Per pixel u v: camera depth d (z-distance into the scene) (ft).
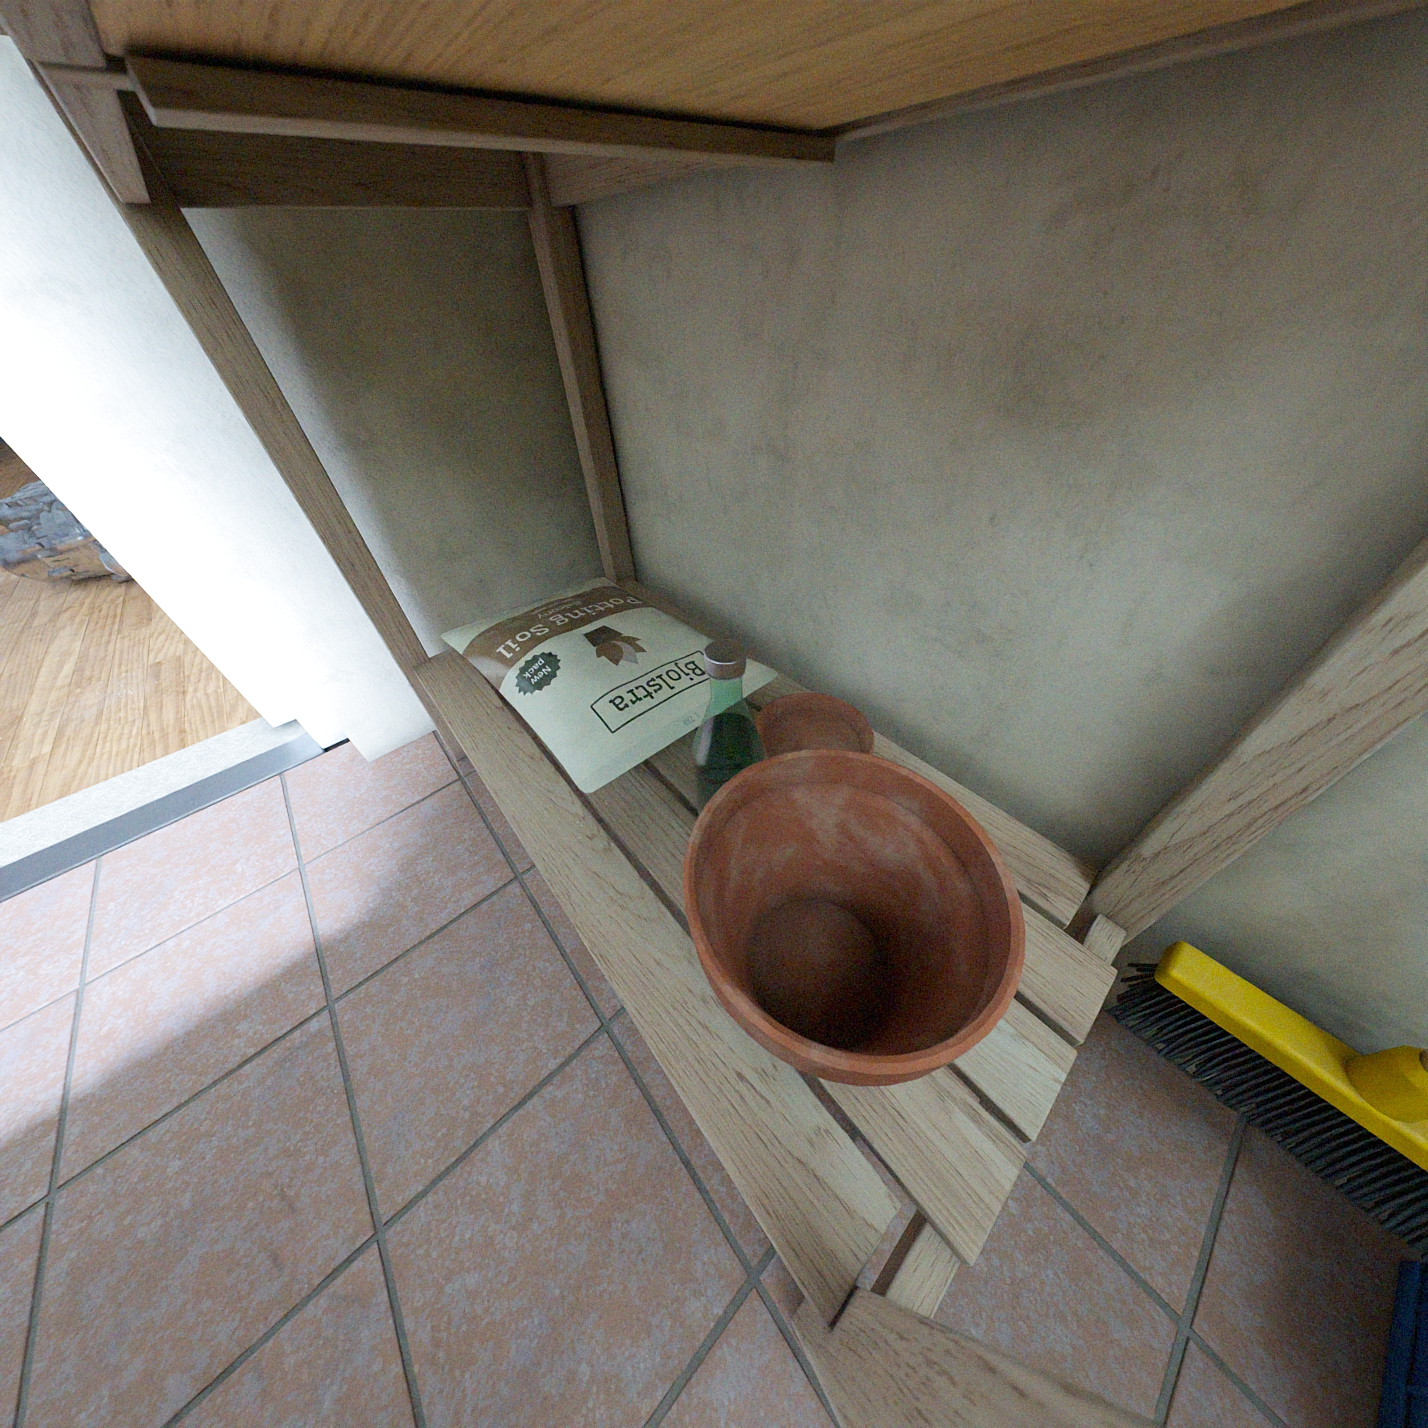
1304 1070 1.157
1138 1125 1.601
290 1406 1.273
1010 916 0.898
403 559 2.575
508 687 2.021
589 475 2.706
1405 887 1.055
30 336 1.570
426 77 0.678
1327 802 1.089
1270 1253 1.388
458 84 0.709
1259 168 0.791
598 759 1.690
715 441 2.045
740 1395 1.254
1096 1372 1.256
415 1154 1.630
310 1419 1.257
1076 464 1.152
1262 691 1.086
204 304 1.538
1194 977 1.292
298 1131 1.688
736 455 1.989
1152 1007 1.399
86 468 1.965
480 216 2.134
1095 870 1.529
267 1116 1.723
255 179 1.527
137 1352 1.350
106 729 3.318
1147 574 1.146
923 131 1.085
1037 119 0.949
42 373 1.798
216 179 1.482
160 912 2.313
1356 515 0.877
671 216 1.695
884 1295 0.963
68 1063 1.878
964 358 1.226
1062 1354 1.279
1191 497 1.029
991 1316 1.329
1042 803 1.648
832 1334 0.883
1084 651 1.328
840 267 1.350
